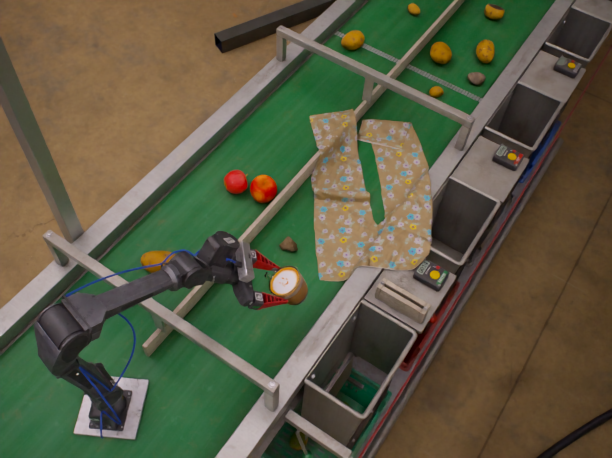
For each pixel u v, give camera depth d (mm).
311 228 1818
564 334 2589
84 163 2973
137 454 1442
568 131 3242
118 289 1218
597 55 3591
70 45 3429
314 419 1670
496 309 2639
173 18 3597
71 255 1528
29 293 1603
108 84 3275
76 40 3454
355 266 1721
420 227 1776
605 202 2990
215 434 1476
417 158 1984
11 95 1282
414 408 2384
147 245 1759
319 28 2244
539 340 2568
